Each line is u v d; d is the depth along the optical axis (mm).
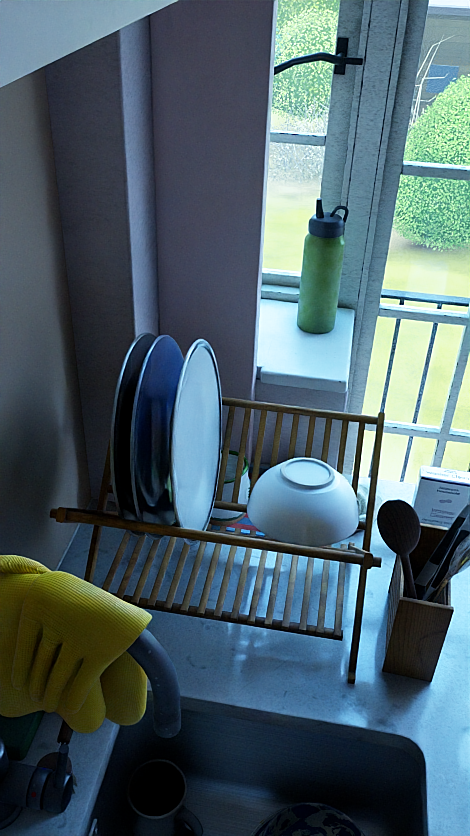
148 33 948
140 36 918
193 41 945
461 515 940
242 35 931
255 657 1025
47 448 1042
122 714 691
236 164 1026
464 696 986
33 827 832
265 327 1375
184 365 872
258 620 1028
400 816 1008
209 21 929
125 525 872
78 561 1160
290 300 1467
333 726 952
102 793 929
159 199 1075
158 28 944
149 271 1102
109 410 1160
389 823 1037
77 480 1190
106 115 897
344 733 957
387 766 986
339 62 1191
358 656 1032
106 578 1075
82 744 914
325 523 919
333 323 1364
